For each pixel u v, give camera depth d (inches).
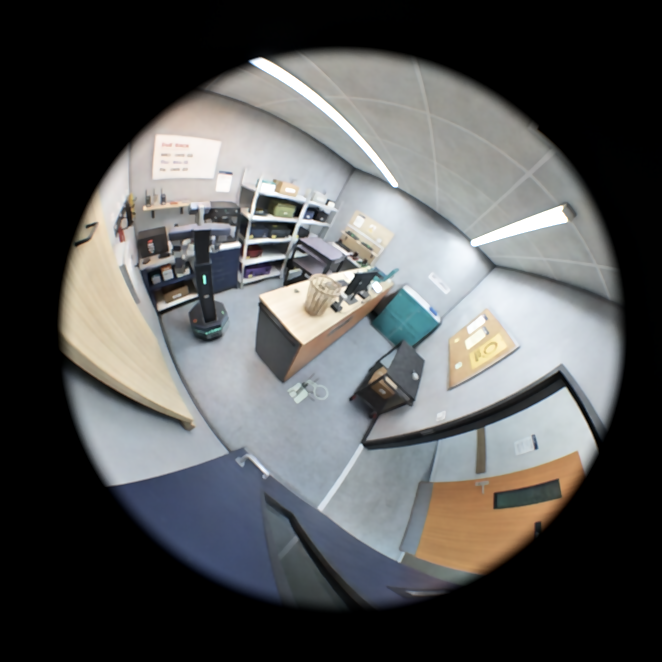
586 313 10.80
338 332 84.54
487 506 24.84
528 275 38.85
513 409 22.89
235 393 56.01
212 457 22.04
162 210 32.38
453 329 81.32
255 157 46.19
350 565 5.39
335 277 81.71
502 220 30.09
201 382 50.24
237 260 74.49
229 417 48.88
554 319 20.41
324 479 49.57
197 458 15.59
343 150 61.16
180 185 31.37
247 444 46.10
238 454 23.18
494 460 42.80
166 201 31.23
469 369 44.98
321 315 57.05
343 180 99.74
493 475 37.01
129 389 6.44
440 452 77.37
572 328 14.09
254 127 31.79
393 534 37.63
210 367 56.05
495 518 18.32
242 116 23.89
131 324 11.54
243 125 28.04
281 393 66.71
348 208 114.78
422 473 66.72
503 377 29.30
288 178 70.23
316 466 52.25
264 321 54.17
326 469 52.92
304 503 30.16
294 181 73.62
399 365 67.66
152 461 5.90
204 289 45.60
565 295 18.29
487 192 24.66
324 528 15.49
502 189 18.62
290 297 55.99
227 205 51.13
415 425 48.33
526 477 20.94
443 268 98.73
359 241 124.07
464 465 55.22
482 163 16.30
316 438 60.63
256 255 86.15
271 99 18.08
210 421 43.76
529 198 13.37
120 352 6.88
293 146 52.69
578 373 9.69
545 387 16.63
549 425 28.49
